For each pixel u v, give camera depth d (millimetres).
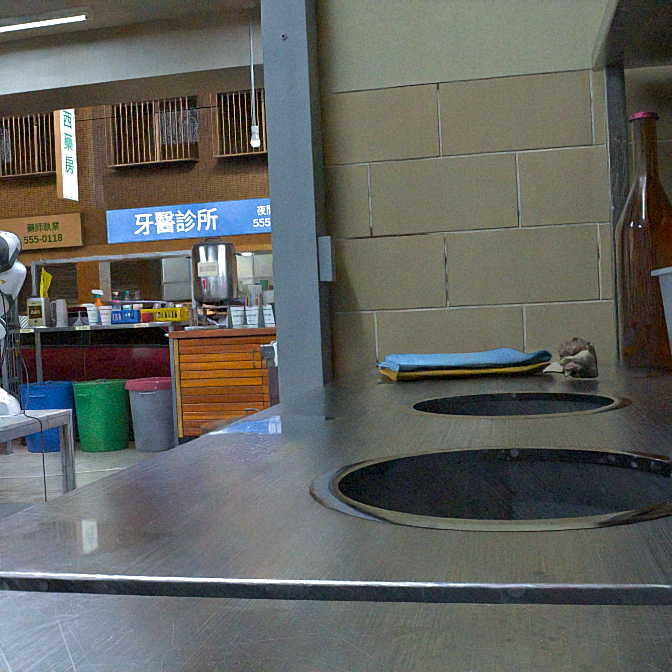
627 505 419
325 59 1188
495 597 235
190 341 5373
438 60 1157
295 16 1127
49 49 5973
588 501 436
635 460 412
